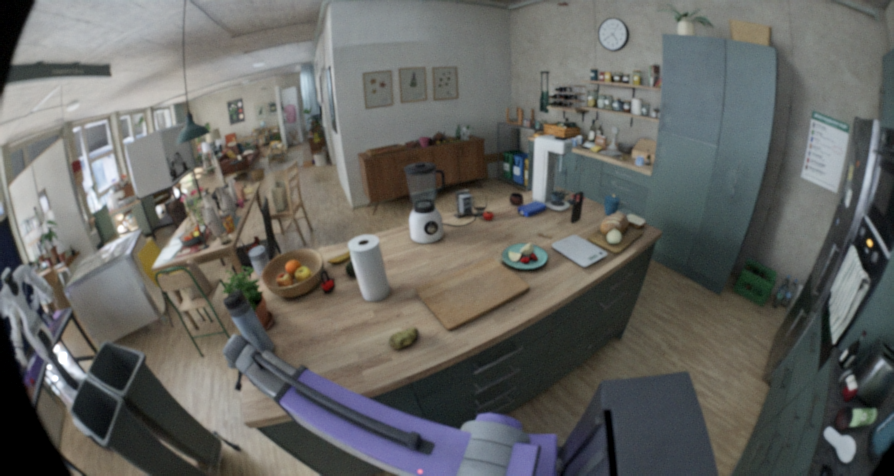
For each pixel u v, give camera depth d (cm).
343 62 324.1
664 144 220.4
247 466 80.0
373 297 101.1
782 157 155.0
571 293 102.9
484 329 89.5
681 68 183.3
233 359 41.9
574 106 342.7
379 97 366.2
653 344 167.7
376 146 390.0
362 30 319.7
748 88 137.3
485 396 103.6
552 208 169.6
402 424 34.1
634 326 187.1
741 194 164.6
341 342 82.5
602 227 136.7
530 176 400.8
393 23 336.5
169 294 196.9
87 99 141.6
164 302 152.6
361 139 375.1
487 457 28.7
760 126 137.4
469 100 440.1
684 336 167.0
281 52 563.5
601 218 157.6
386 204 415.3
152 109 539.7
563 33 343.0
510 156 460.4
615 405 28.7
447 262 125.4
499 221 159.3
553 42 363.4
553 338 113.3
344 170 392.5
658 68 243.7
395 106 383.9
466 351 81.5
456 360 80.7
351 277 115.2
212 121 923.0
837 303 47.1
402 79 373.4
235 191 247.1
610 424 39.0
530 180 402.9
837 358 32.6
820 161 117.6
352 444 29.8
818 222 126.5
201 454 59.5
